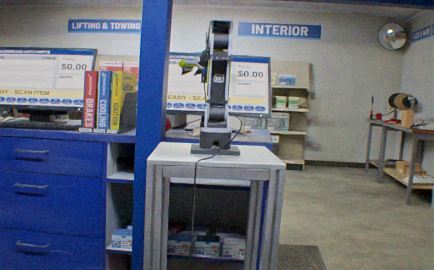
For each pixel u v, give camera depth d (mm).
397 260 2905
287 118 6553
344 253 3040
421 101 5802
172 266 2136
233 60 2125
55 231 1837
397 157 6702
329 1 4895
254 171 1219
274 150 6538
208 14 6935
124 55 7059
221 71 1438
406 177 4893
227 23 1391
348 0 4774
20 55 2048
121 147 1958
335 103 6891
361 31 6732
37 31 7235
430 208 4401
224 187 1745
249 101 2084
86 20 7127
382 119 6844
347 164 6969
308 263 2830
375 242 3292
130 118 1930
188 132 1972
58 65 2039
